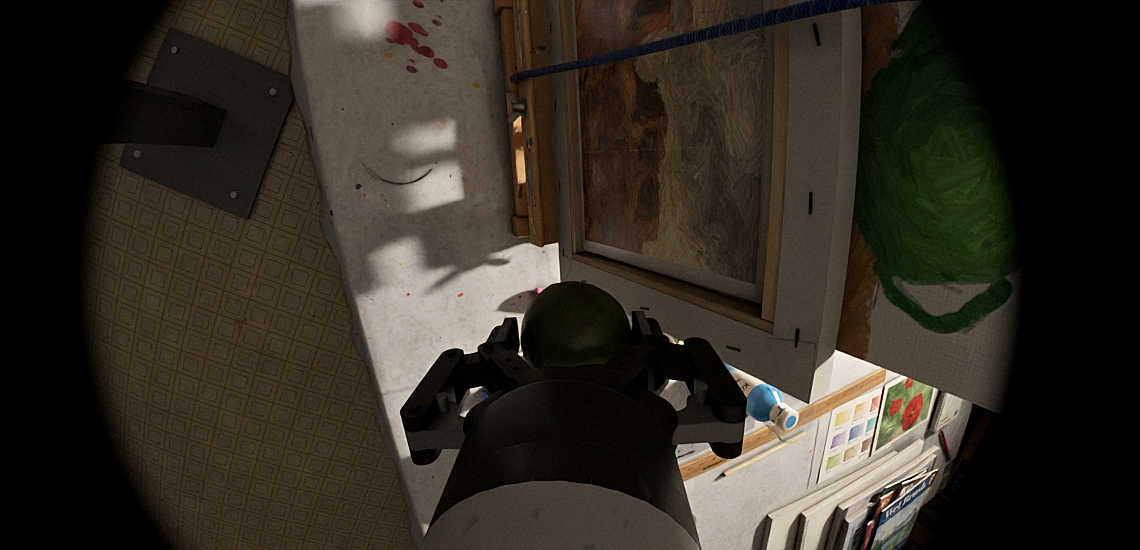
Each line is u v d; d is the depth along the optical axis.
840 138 0.166
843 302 0.194
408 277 0.489
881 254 0.174
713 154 0.247
